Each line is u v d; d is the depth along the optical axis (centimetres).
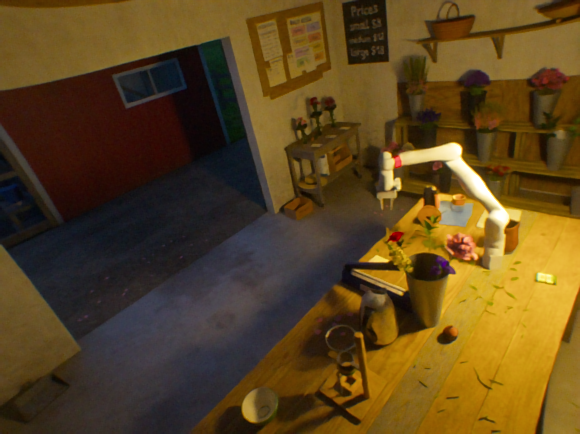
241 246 418.8
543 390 134.1
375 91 474.5
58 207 571.1
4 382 290.8
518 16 336.8
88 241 508.2
